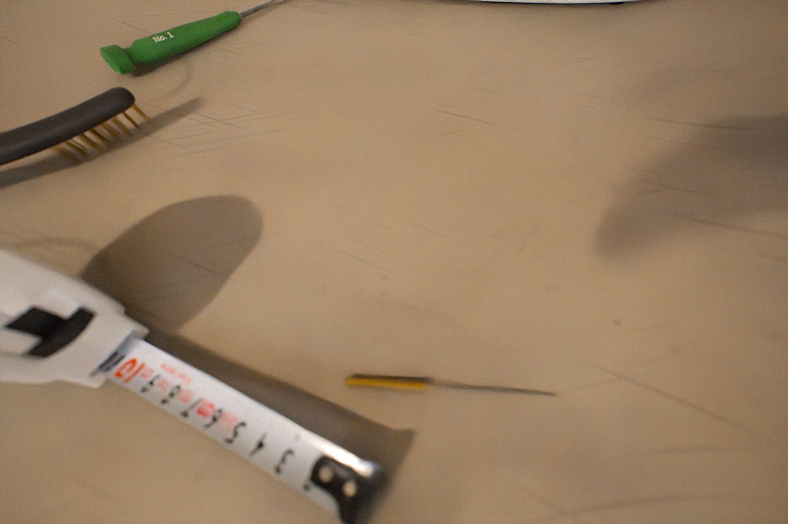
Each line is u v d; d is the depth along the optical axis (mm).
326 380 153
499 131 218
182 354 162
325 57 263
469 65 249
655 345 152
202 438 145
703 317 157
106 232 197
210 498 135
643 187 191
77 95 253
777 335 153
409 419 144
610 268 170
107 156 225
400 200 197
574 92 230
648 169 197
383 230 188
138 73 264
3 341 127
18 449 149
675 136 207
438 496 131
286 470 129
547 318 160
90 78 262
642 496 129
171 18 296
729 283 164
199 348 163
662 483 131
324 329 164
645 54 242
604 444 136
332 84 248
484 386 148
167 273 183
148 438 146
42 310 132
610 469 133
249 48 274
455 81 242
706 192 188
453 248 180
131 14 299
